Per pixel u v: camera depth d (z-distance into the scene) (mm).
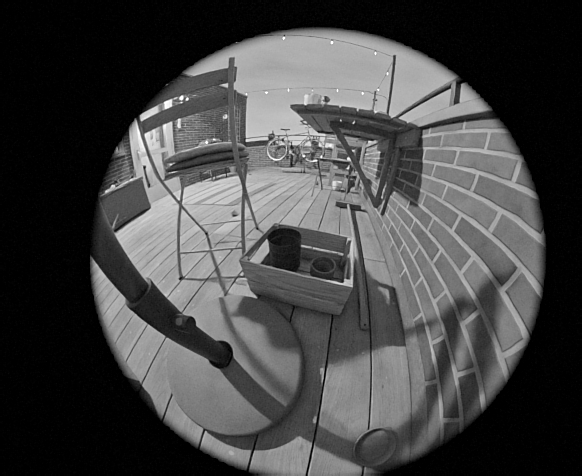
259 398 214
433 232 385
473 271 210
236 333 323
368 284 621
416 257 475
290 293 458
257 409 193
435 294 333
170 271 516
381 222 939
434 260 367
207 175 2736
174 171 359
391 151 667
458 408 100
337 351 385
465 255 242
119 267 58
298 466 103
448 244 309
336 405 254
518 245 98
